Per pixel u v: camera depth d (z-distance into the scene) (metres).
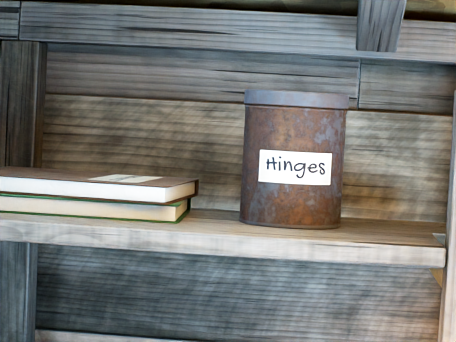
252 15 1.342
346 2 1.347
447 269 1.071
